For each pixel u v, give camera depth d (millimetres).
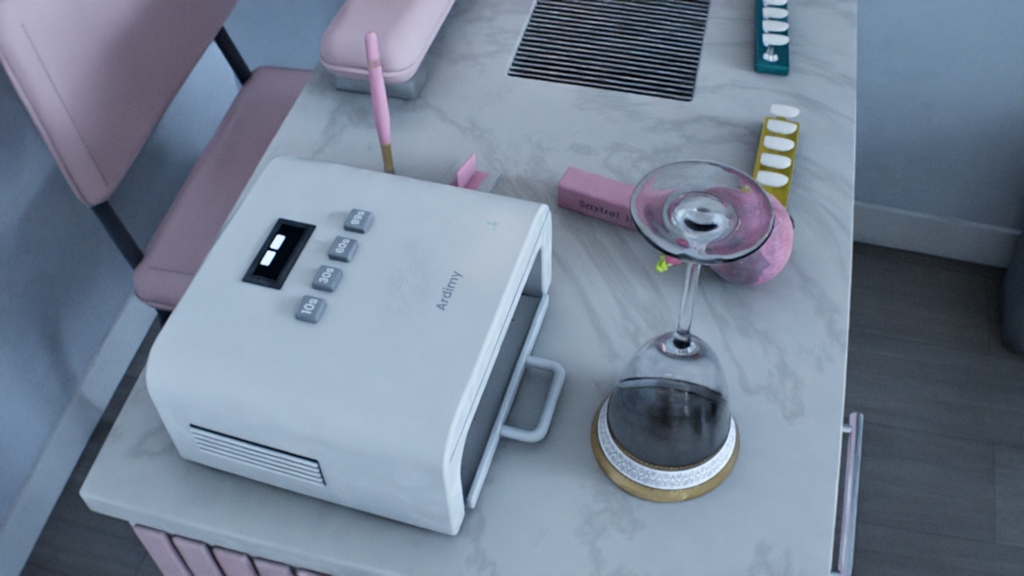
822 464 694
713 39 998
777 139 852
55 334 1494
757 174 860
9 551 1422
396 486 630
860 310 1754
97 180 1109
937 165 1694
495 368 741
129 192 1638
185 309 652
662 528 667
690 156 891
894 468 1553
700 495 680
